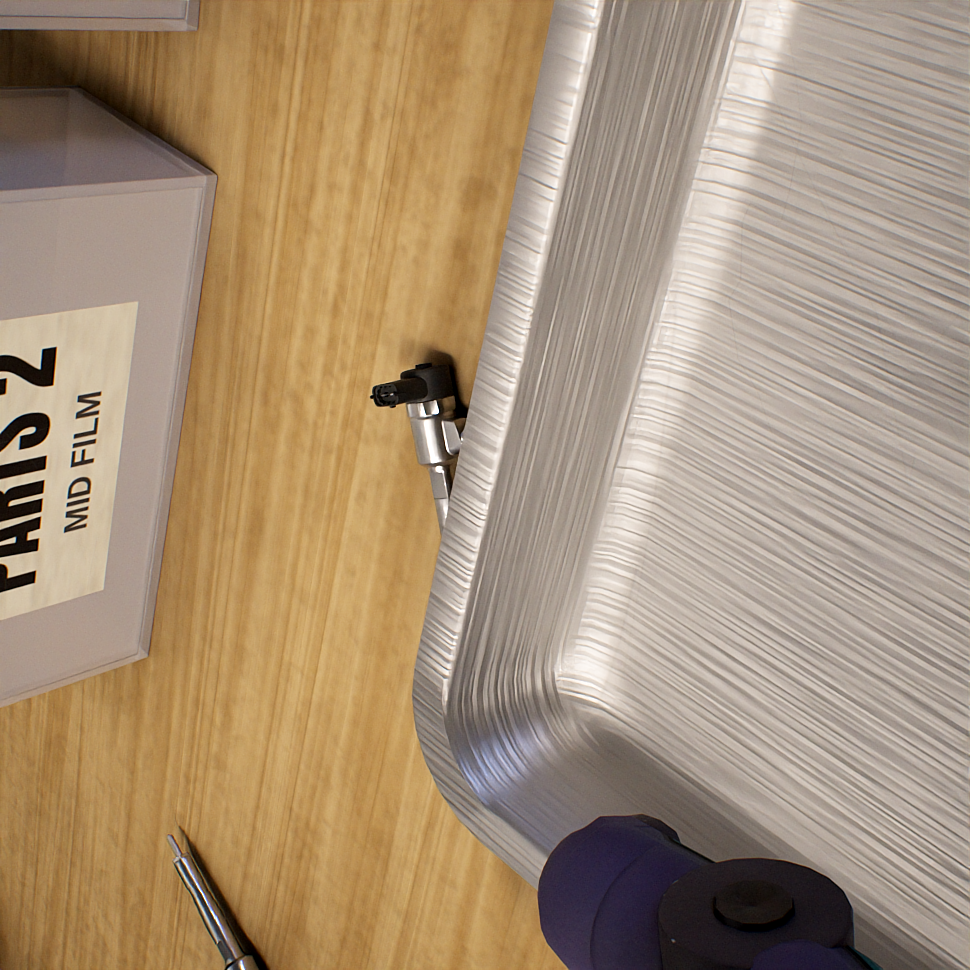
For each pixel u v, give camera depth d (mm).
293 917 310
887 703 188
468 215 229
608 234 185
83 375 275
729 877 93
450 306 236
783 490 193
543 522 206
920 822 189
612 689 222
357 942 295
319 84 248
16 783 398
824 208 180
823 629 193
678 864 96
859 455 183
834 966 83
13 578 289
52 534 290
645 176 184
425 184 234
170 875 346
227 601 303
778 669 200
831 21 174
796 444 190
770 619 199
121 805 356
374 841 283
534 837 205
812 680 196
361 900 291
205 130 273
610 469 208
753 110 183
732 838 207
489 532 199
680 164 186
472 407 194
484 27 218
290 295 266
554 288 184
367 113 241
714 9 177
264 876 315
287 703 295
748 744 206
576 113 172
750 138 184
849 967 83
